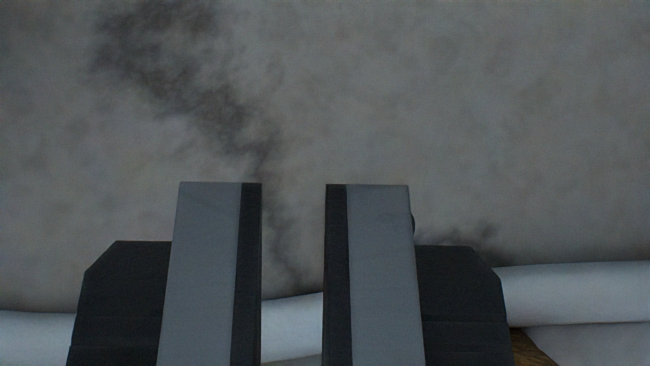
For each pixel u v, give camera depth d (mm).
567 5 304
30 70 300
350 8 302
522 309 301
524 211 309
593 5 304
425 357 142
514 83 306
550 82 306
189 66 301
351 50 303
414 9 302
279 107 303
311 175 305
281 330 299
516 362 281
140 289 150
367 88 304
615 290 302
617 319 304
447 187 307
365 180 306
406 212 153
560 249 310
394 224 151
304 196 306
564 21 305
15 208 303
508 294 301
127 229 305
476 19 303
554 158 308
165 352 135
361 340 136
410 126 305
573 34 305
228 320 138
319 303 301
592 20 305
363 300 141
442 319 147
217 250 147
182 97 302
